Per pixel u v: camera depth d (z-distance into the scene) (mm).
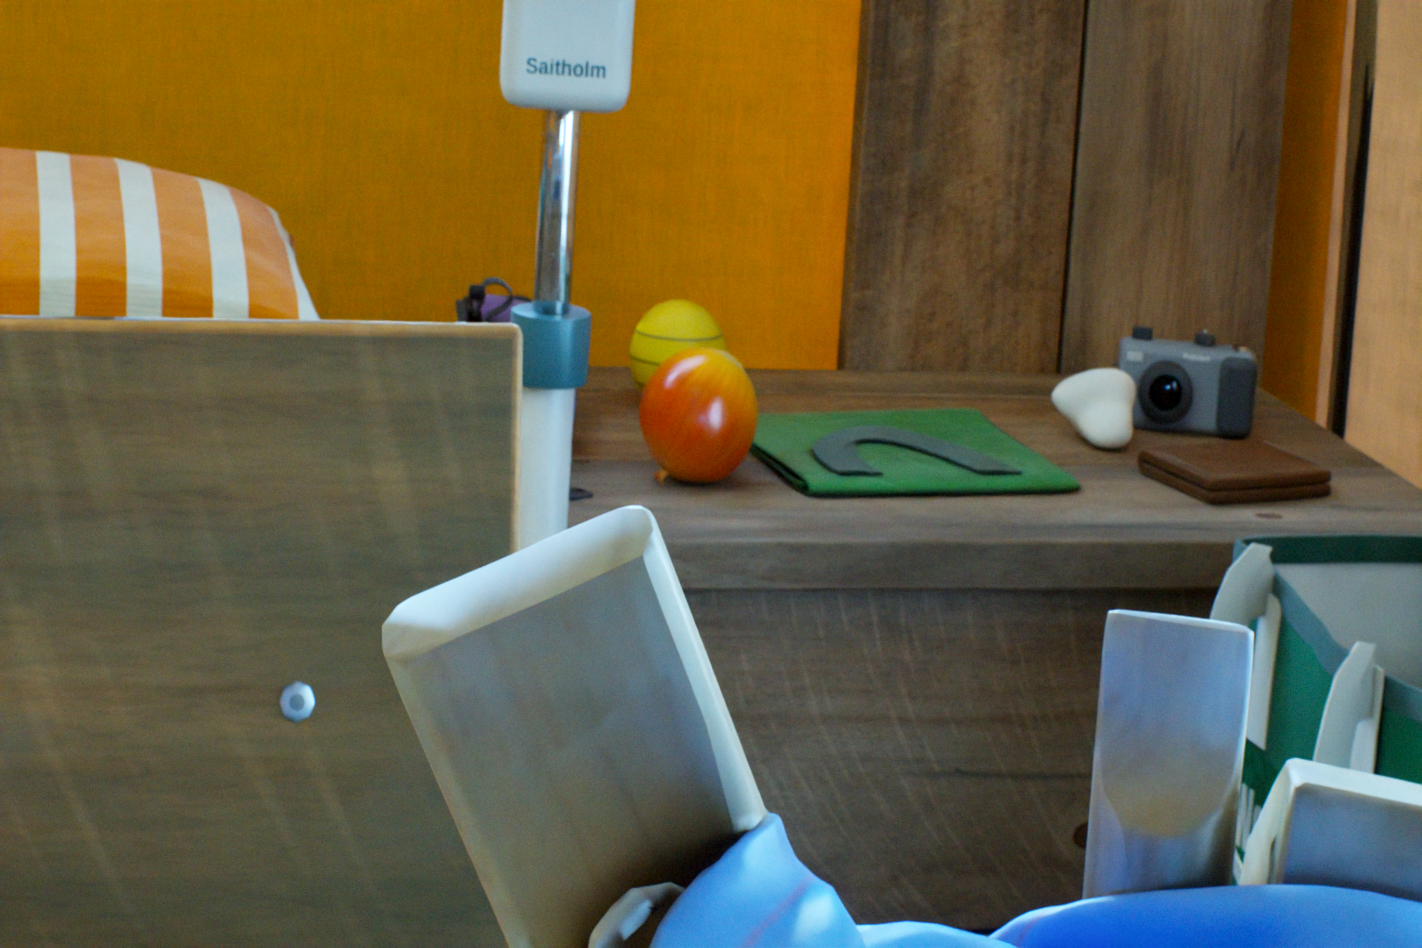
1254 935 467
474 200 2878
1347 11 3023
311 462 837
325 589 839
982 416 2742
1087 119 2934
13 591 820
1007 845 2528
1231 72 2957
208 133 2809
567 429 2119
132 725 828
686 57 2906
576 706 444
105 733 826
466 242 2883
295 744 838
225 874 834
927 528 2480
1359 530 2560
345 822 841
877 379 2891
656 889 446
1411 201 2944
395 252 2867
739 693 2456
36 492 821
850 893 2505
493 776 447
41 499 821
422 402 843
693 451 2508
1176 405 2783
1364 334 3009
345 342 838
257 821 836
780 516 2481
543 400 2109
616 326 2940
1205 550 2504
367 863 843
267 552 835
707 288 2943
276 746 837
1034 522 2515
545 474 2117
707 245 2936
